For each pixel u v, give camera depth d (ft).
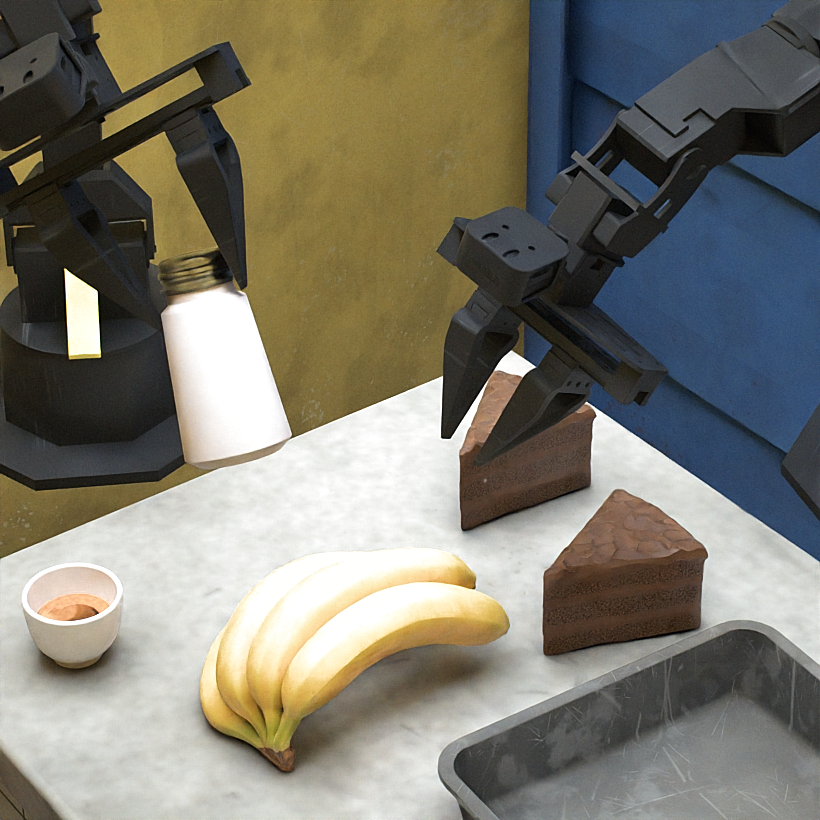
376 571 4.780
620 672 4.696
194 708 4.858
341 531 5.359
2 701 4.877
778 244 8.406
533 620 5.094
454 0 8.578
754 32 4.578
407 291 9.053
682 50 8.439
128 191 5.460
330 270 8.767
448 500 5.457
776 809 4.592
